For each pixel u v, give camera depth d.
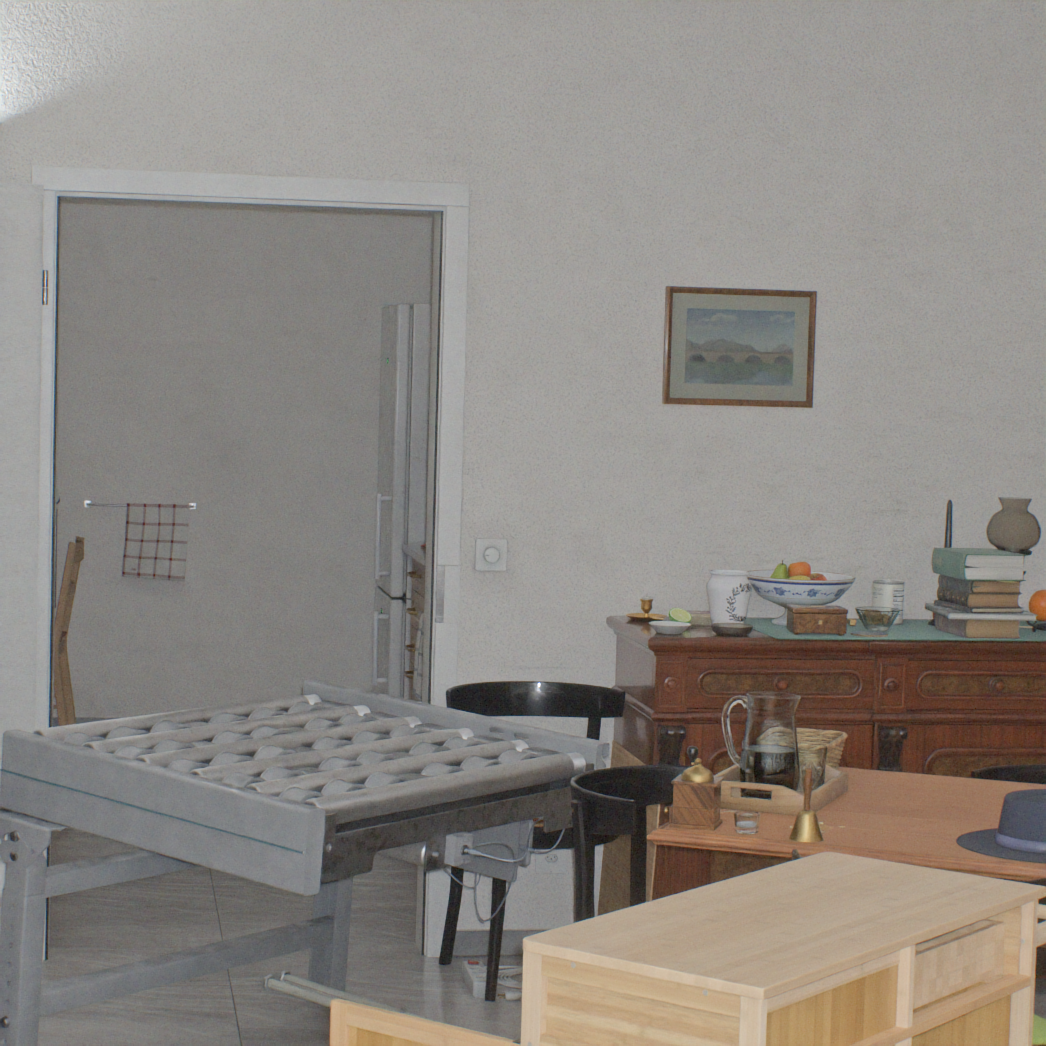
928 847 4.437
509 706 6.538
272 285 10.347
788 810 4.722
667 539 6.659
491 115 6.501
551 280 6.558
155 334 10.280
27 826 5.152
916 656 6.261
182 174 6.364
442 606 6.554
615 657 6.657
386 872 7.702
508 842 5.568
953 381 6.762
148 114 6.354
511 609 6.601
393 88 6.454
